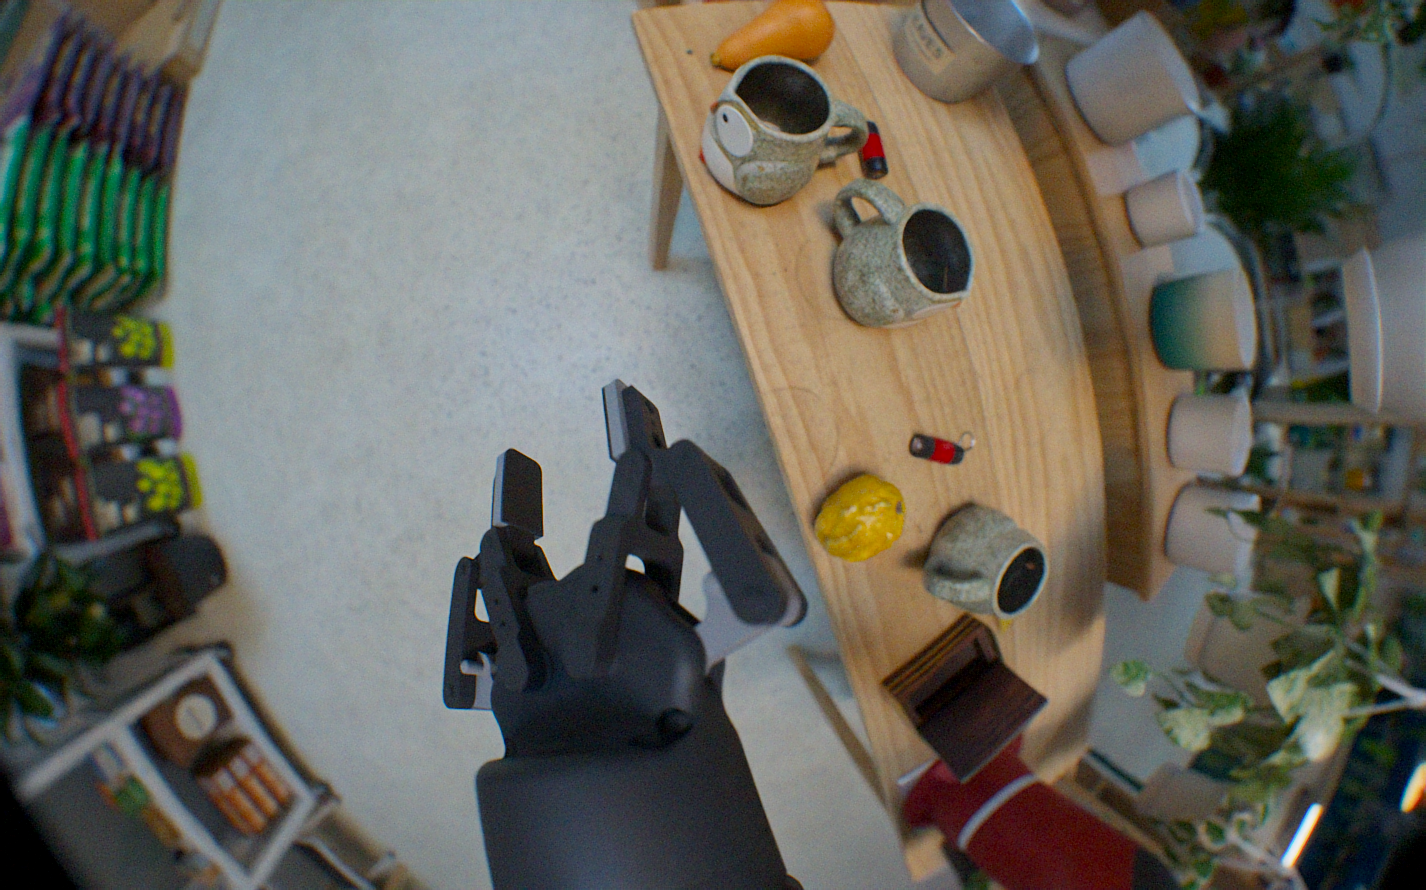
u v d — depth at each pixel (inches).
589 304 39.46
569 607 4.15
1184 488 15.72
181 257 25.89
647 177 41.01
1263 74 25.45
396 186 34.68
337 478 32.43
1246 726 5.12
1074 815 8.27
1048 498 15.79
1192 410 14.10
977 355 14.83
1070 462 16.21
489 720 34.64
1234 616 6.24
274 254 30.62
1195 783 6.99
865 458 13.56
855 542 11.11
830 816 43.91
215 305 28.02
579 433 38.90
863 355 13.64
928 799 13.33
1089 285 16.77
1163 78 9.79
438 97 35.62
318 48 30.76
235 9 24.87
